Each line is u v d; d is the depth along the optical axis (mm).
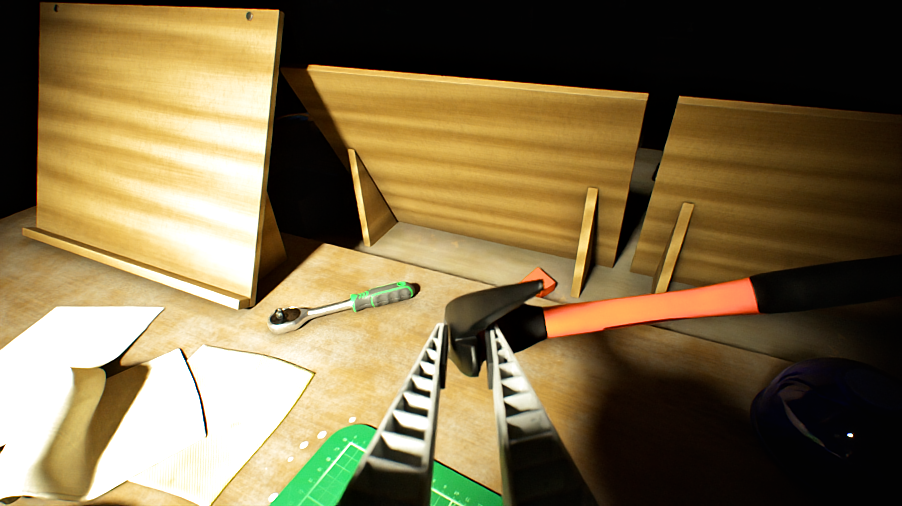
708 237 524
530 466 112
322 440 373
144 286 553
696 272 599
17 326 495
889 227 415
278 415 392
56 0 1954
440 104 487
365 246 732
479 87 444
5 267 592
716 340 543
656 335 469
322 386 420
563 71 3464
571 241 644
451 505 324
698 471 346
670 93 4121
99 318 501
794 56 1647
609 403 399
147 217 560
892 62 4450
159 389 415
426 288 541
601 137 445
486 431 377
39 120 625
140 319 499
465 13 3932
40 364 443
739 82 1781
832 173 386
